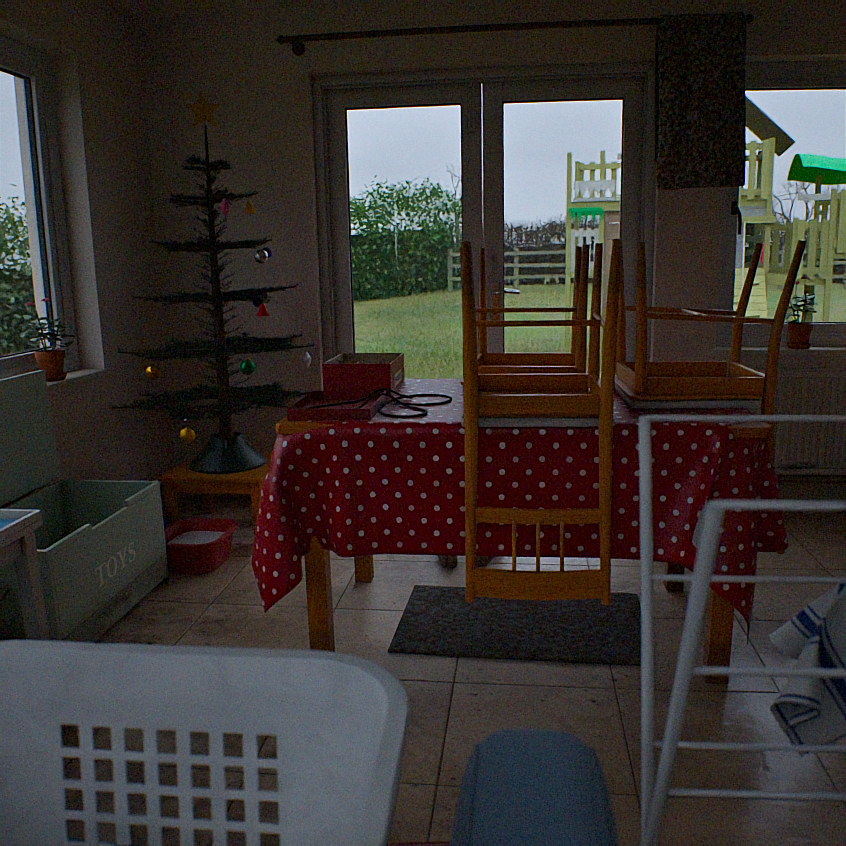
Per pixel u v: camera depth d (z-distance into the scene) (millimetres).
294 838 746
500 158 3639
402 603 2723
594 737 1925
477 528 2085
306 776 741
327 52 3533
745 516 1981
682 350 3628
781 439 3573
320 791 737
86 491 2881
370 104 3656
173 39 3598
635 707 2051
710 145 3200
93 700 758
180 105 3659
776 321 2120
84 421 3185
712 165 3216
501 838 586
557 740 709
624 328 2500
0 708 759
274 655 745
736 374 2422
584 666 2270
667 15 3169
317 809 738
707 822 1611
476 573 1976
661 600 2697
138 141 3608
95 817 763
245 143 3662
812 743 893
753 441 2002
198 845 1576
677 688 682
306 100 3589
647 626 870
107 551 2483
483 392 2280
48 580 2173
